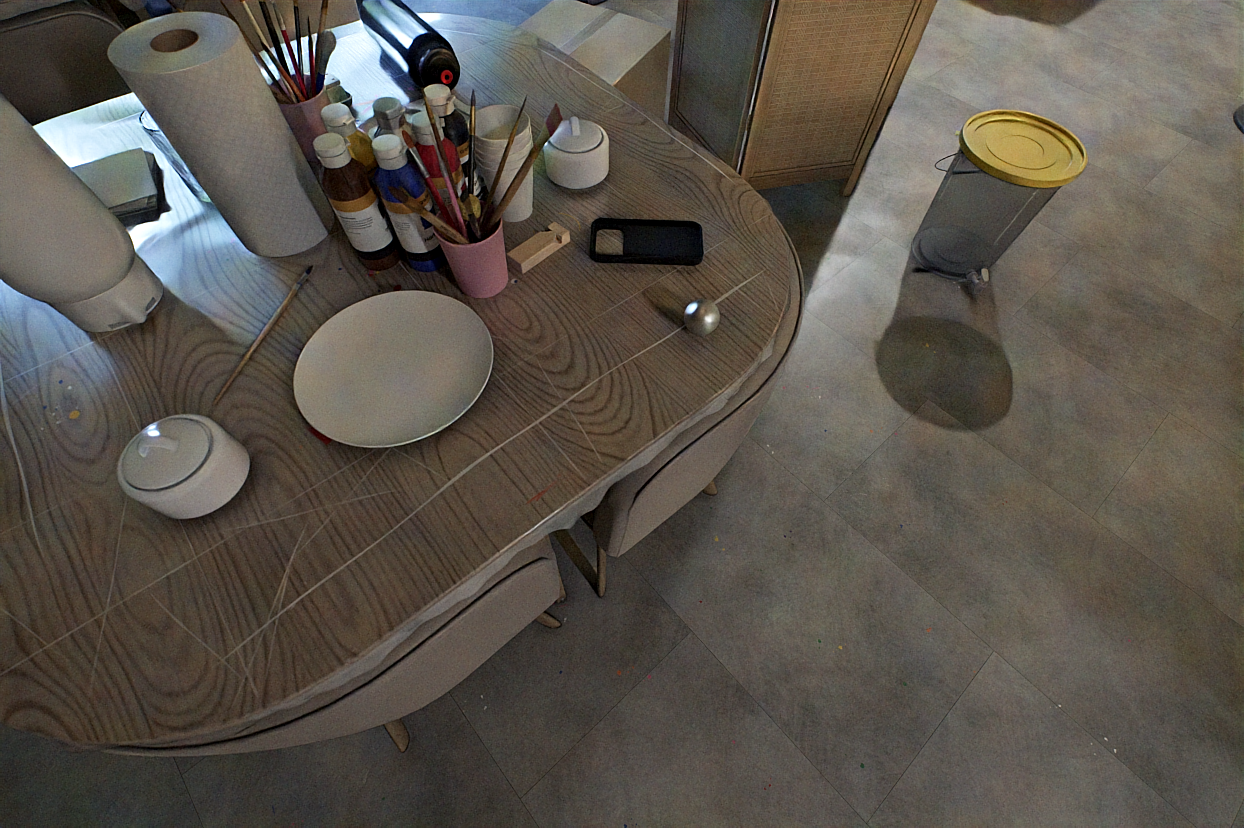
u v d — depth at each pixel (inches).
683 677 46.39
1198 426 59.60
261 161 25.24
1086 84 93.65
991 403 60.73
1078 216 76.59
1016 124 62.16
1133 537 53.16
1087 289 69.60
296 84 31.66
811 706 45.42
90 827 40.73
